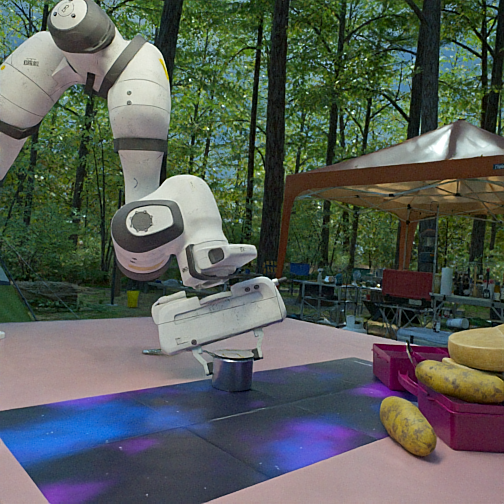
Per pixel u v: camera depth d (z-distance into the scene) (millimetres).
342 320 6913
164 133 843
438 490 432
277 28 14559
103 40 826
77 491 387
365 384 781
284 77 14550
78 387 662
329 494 411
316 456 487
